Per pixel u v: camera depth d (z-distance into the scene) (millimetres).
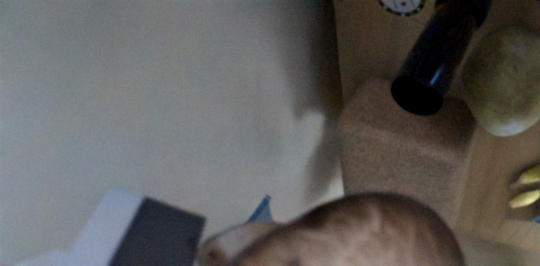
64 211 229
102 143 252
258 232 66
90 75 231
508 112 344
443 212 457
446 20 298
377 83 447
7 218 190
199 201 368
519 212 550
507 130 365
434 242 59
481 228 598
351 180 465
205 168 367
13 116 185
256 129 434
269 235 51
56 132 215
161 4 274
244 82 395
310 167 584
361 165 441
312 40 501
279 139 485
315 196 624
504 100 339
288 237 50
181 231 58
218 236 64
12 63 179
